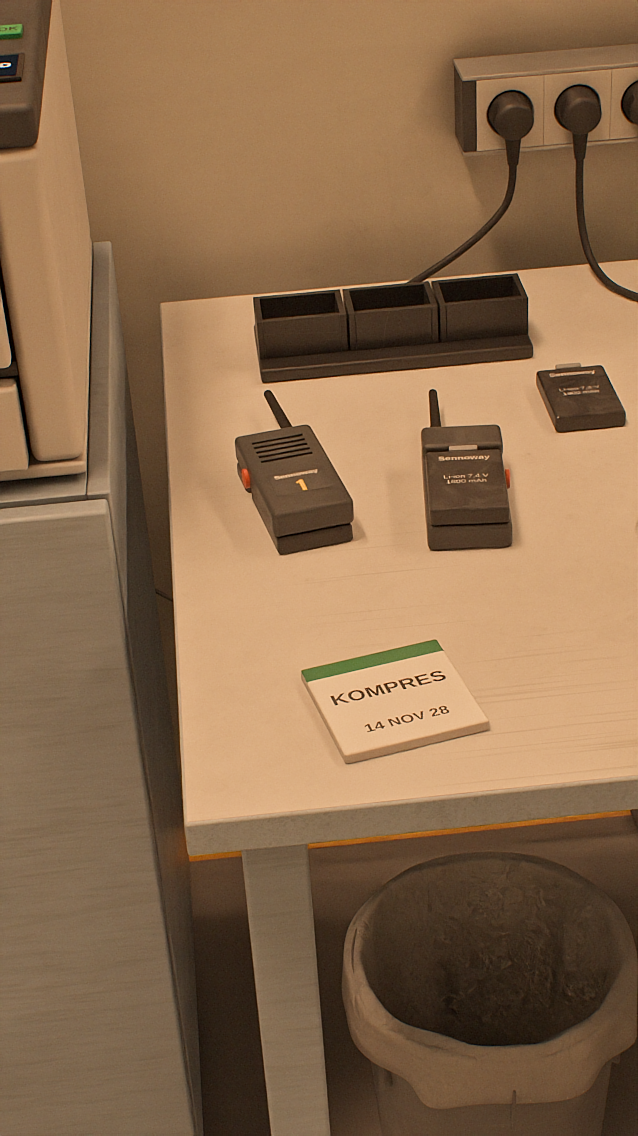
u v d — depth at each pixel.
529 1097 1.512
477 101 1.552
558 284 1.598
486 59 1.576
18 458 1.210
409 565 1.238
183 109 1.585
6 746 1.306
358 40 1.567
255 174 1.623
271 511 1.243
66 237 1.261
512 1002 1.741
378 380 1.466
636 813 2.113
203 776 1.063
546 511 1.286
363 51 1.573
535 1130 1.551
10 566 1.225
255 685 1.134
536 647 1.151
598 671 1.126
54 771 1.323
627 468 1.329
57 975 1.432
